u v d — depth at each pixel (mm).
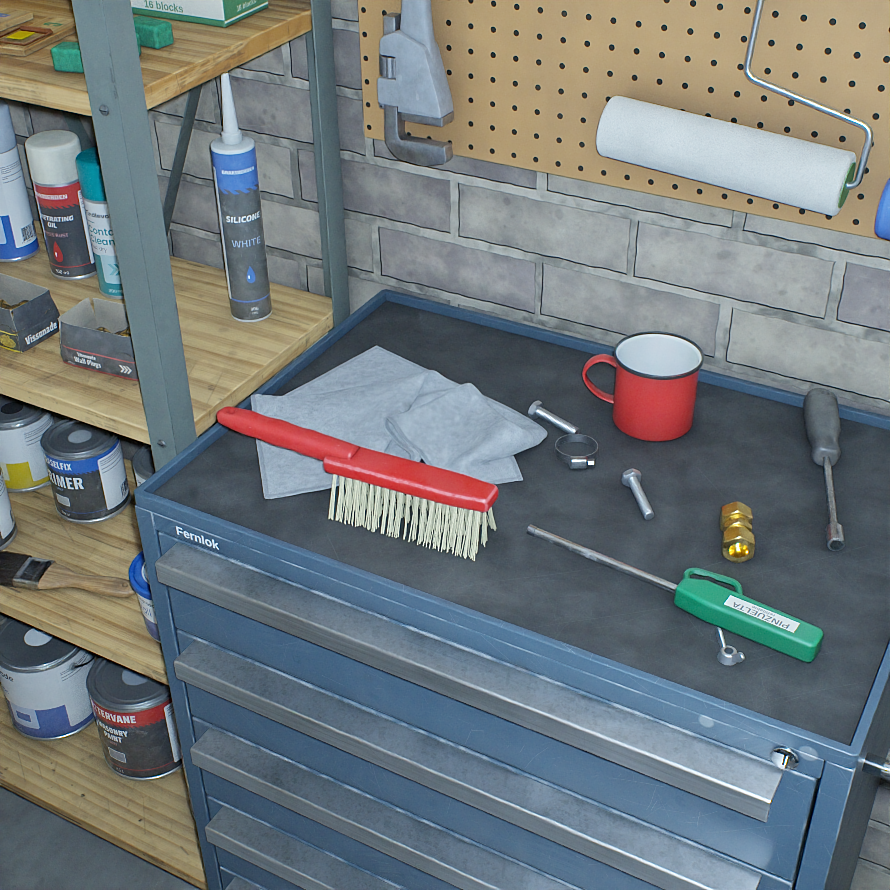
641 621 1048
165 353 1259
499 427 1232
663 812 1051
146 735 1906
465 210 1412
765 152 1133
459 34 1280
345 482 1172
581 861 1141
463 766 1128
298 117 1460
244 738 1321
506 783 1111
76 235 1577
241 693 1211
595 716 1006
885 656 997
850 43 1099
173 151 1583
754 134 1144
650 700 990
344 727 1168
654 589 1081
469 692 1040
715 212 1265
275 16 1305
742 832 1016
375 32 1327
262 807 1371
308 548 1132
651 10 1170
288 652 1197
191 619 1249
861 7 1079
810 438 1236
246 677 1222
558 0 1210
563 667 1020
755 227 1252
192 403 1367
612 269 1358
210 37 1250
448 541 1137
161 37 1216
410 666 1061
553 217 1361
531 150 1308
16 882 1977
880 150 1133
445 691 1055
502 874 1183
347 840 1320
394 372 1372
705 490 1194
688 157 1163
